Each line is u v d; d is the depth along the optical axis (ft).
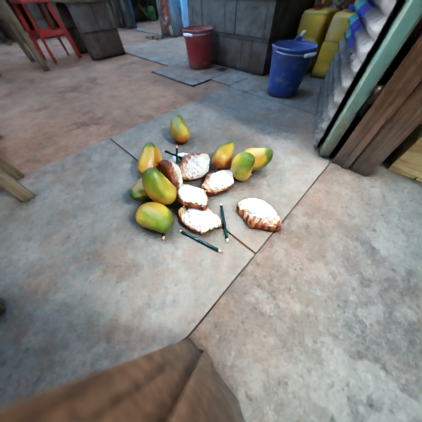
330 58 4.323
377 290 1.490
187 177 2.223
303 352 1.248
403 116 1.775
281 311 1.405
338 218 1.943
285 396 1.118
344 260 1.652
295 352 1.249
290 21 4.460
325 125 2.363
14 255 1.729
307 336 1.304
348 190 2.198
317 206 2.050
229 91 4.229
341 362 1.213
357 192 2.175
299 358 1.229
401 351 1.244
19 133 3.209
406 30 1.469
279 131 3.078
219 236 1.826
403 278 1.546
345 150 2.321
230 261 1.661
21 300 1.480
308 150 2.724
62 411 0.198
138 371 0.388
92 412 0.227
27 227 1.927
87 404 0.229
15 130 3.278
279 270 1.604
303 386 1.144
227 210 2.032
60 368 1.214
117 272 1.613
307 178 2.341
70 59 6.350
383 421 1.049
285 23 4.363
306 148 2.757
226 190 2.157
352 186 2.239
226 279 1.562
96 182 2.350
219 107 3.699
